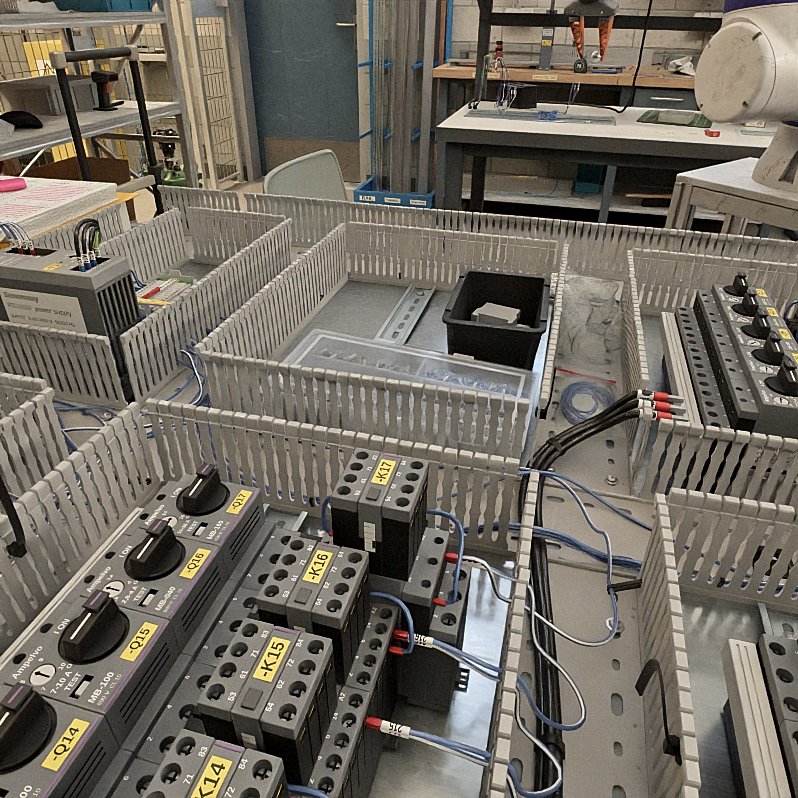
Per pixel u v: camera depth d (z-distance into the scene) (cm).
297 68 444.5
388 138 412.3
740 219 146.0
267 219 83.5
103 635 26.0
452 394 46.0
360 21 404.3
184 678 27.5
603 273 85.3
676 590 30.5
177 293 70.2
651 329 73.1
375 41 399.5
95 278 51.9
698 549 38.3
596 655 36.1
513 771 25.5
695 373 51.1
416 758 31.2
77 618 26.9
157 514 32.4
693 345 55.3
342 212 90.4
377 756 30.2
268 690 21.1
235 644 22.7
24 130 227.9
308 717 21.4
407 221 88.4
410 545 27.5
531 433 55.1
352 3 413.3
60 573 38.9
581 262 85.3
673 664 27.6
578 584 40.6
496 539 42.4
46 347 55.4
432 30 387.5
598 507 46.8
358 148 463.1
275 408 52.0
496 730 25.1
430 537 31.8
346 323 73.5
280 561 26.0
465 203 437.5
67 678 24.4
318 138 467.1
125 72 463.3
